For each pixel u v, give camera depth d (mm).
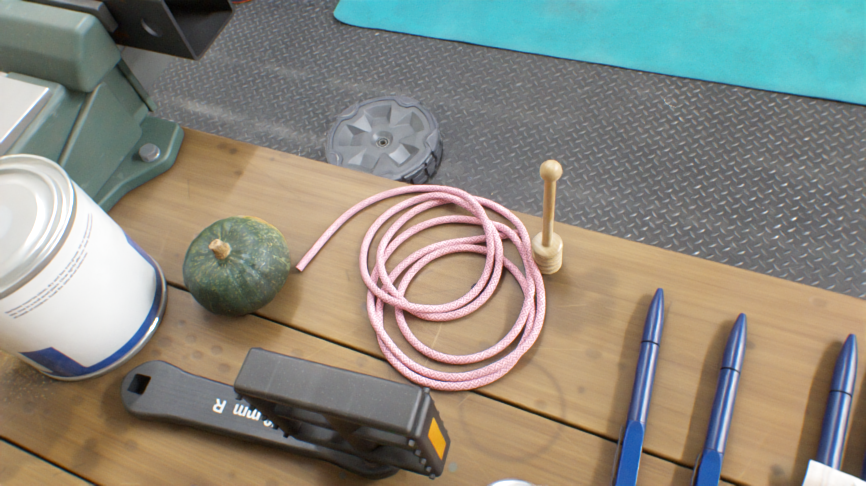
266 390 296
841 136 1533
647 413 381
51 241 375
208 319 466
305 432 368
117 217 528
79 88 479
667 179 1538
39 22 472
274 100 1864
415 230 475
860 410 373
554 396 402
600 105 1685
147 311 455
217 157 547
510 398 405
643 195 1524
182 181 538
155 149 537
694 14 1799
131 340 449
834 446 355
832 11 1733
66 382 455
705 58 1710
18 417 446
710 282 426
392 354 426
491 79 1788
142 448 422
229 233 440
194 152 554
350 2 2018
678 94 1668
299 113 1823
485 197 1584
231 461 409
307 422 331
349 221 493
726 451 371
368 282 450
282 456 406
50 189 390
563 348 417
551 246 427
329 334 445
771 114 1594
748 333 405
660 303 413
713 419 372
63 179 400
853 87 1592
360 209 495
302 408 292
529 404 401
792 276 1369
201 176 538
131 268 438
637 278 435
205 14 529
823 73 1626
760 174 1509
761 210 1460
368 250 477
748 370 393
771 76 1648
